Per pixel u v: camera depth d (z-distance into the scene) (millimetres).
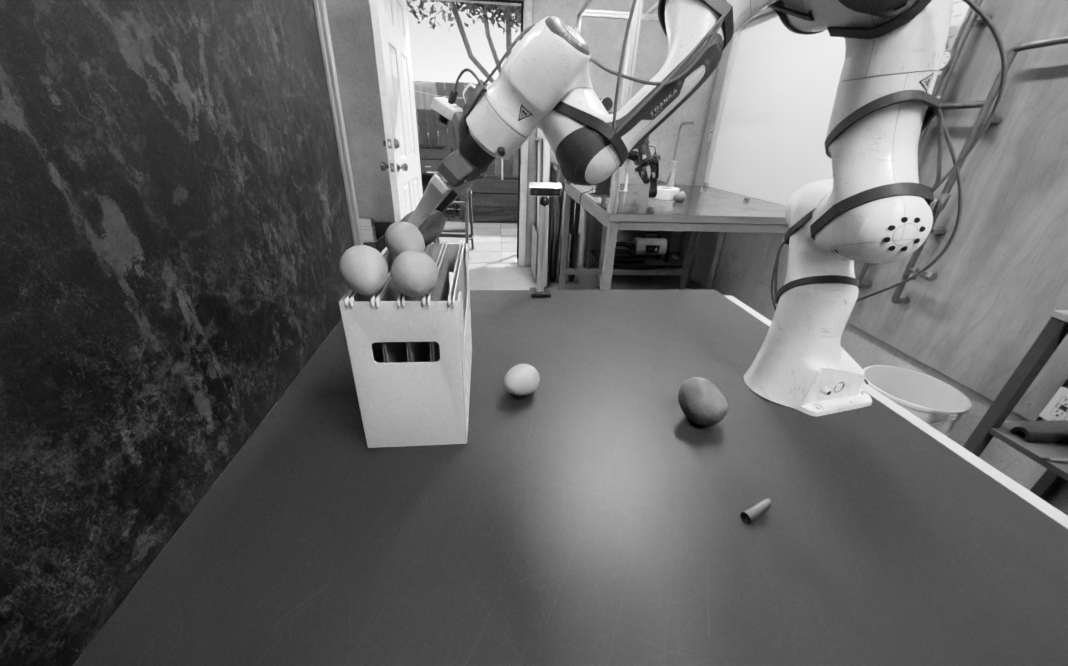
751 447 648
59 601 350
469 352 778
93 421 382
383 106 2475
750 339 1006
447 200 726
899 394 1631
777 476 593
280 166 738
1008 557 487
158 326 459
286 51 767
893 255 565
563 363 868
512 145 592
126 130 422
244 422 617
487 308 1128
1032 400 1341
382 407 586
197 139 526
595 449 632
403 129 2876
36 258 336
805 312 694
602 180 611
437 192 620
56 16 355
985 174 1468
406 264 488
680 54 526
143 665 362
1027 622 420
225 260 579
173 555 454
